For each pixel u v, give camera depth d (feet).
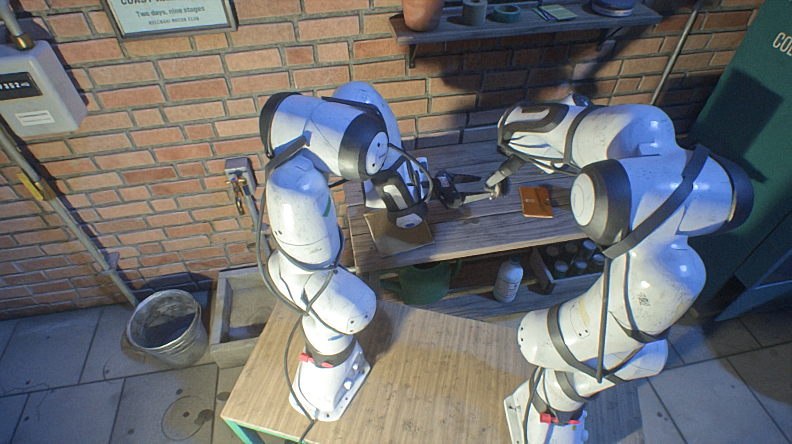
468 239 4.183
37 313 6.522
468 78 4.958
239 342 5.650
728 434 5.209
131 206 5.399
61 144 4.610
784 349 5.983
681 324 6.306
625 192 1.636
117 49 4.025
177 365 5.834
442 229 4.282
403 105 5.057
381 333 3.751
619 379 2.386
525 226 4.293
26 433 5.335
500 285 5.397
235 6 3.982
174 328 6.297
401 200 2.975
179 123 4.734
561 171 2.637
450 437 3.139
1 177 4.750
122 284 5.950
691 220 1.655
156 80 4.342
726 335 6.161
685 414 5.395
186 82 4.387
